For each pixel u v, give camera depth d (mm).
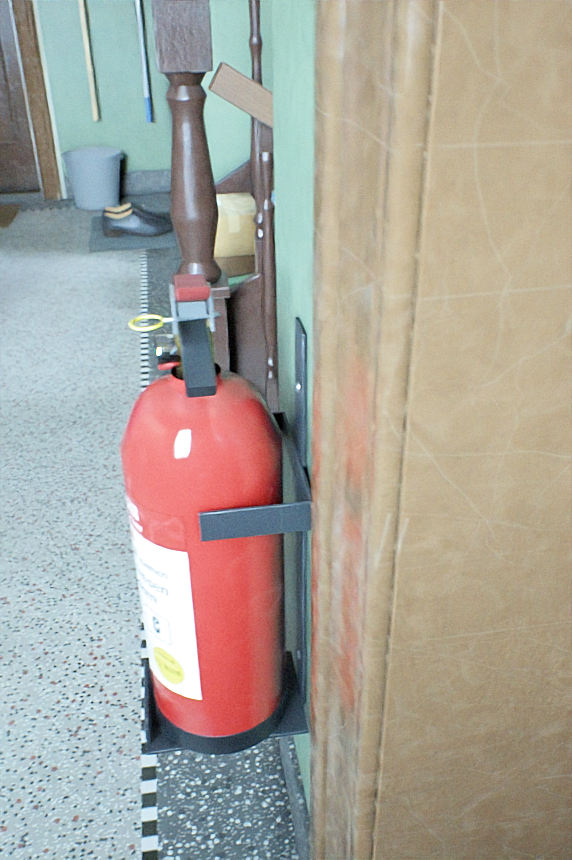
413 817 579
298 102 608
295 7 585
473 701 522
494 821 598
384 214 361
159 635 775
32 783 1156
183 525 682
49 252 3347
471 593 470
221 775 1162
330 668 602
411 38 315
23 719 1255
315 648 627
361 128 382
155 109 3990
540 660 511
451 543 448
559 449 425
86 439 2003
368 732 531
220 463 660
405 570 453
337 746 626
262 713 833
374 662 497
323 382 492
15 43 3925
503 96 326
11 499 1780
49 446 1977
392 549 451
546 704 535
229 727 819
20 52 3763
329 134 415
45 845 1073
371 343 407
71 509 1743
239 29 2842
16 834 1088
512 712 534
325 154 423
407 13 311
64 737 1224
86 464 1902
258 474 682
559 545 461
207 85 2920
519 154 340
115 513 1728
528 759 564
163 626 762
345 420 477
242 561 715
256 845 1068
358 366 438
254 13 1811
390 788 557
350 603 525
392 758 540
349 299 437
